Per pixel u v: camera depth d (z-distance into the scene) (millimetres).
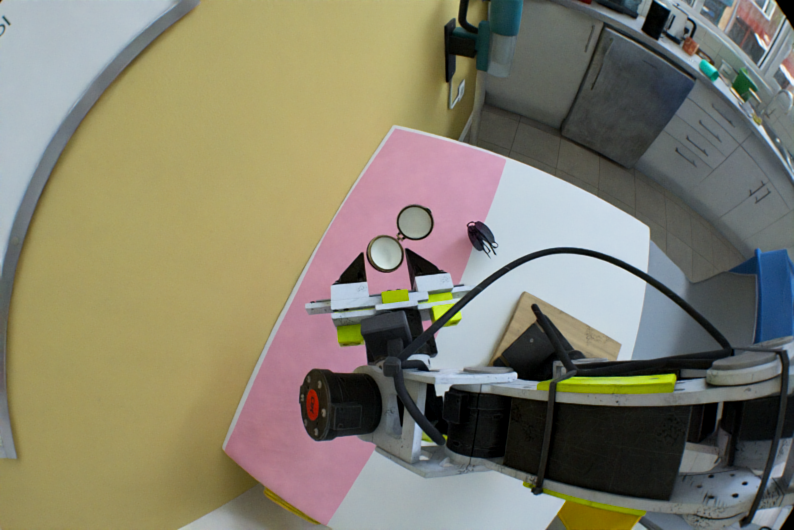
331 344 475
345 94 407
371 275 503
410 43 494
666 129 788
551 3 639
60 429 99
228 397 431
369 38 372
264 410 454
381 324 201
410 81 589
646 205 1138
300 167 400
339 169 504
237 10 162
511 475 125
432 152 567
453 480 366
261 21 196
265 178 343
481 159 543
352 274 316
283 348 487
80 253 134
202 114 209
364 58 394
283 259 461
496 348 424
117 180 152
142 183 180
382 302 284
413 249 505
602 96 910
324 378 186
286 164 368
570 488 89
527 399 139
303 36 261
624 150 1097
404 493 370
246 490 613
